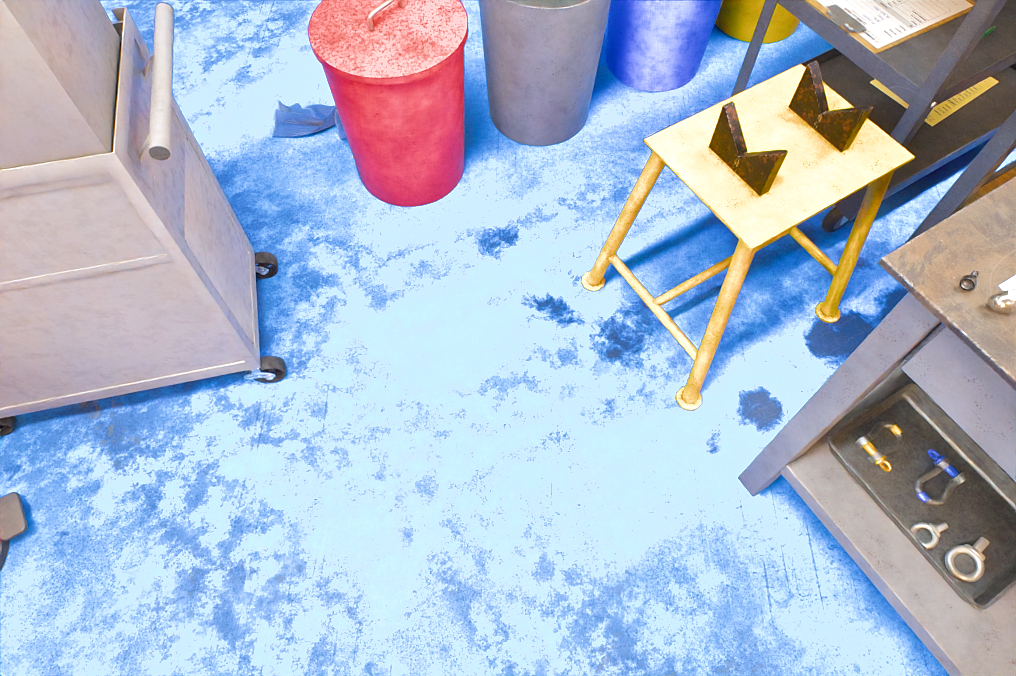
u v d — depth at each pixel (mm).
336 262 1793
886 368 961
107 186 1024
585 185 1927
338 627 1356
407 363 1647
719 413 1585
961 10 1572
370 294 1744
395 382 1622
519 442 1549
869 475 1306
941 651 1162
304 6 2317
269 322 1702
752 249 1179
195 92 2108
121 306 1267
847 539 1252
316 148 1994
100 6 1052
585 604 1379
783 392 1612
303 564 1416
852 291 1753
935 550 1238
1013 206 866
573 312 1719
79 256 1134
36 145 938
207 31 2251
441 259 1799
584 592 1390
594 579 1403
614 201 1898
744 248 1216
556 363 1648
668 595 1388
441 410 1587
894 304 1734
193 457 1529
